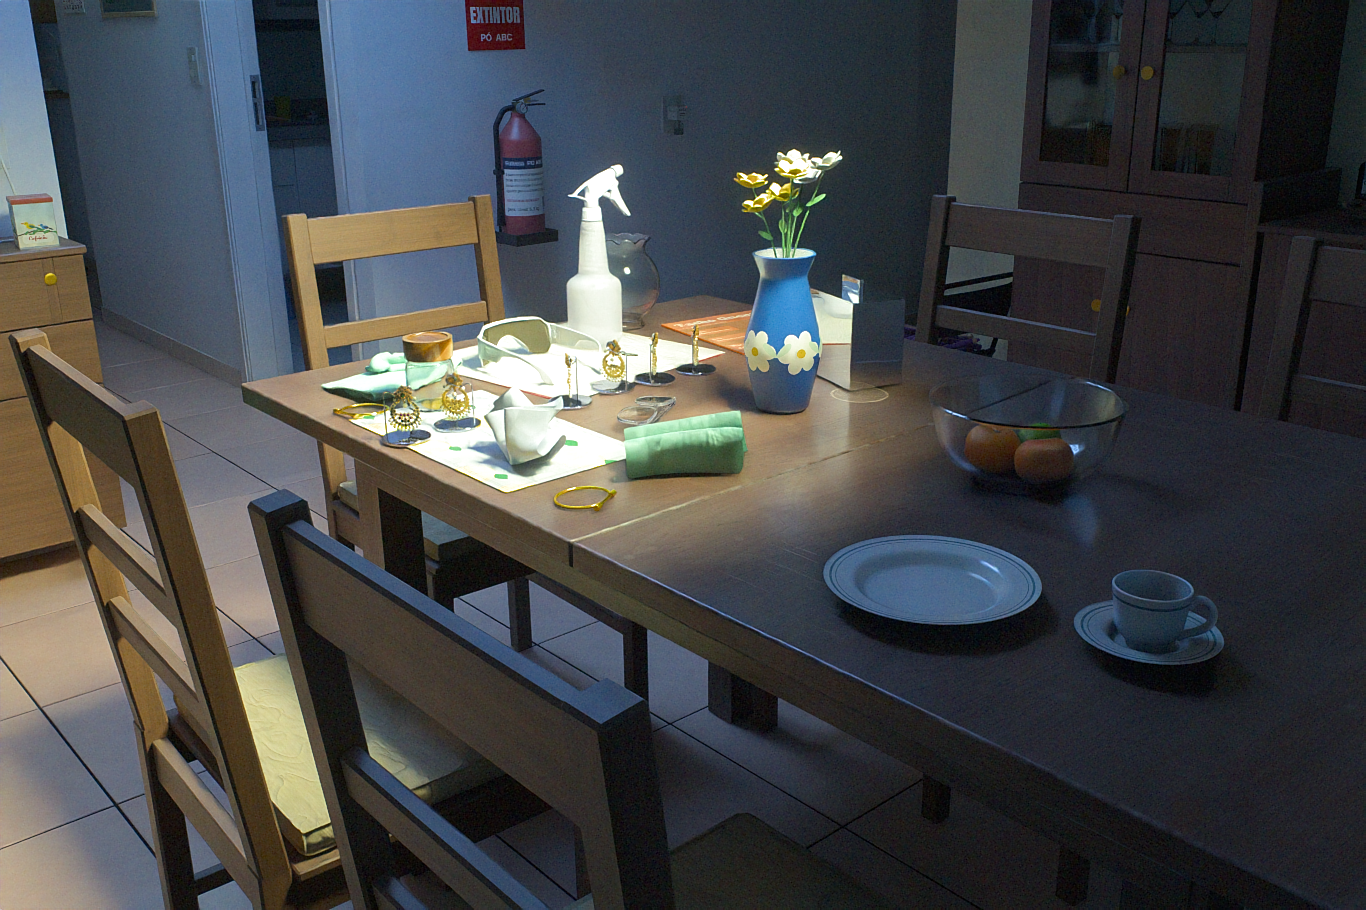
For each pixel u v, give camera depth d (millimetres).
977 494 1373
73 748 2327
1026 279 3352
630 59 4087
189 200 4607
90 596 2946
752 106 4482
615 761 608
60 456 1408
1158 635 999
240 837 1281
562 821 2096
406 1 3537
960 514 1318
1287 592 1132
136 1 4550
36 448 2872
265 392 1784
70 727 2394
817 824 2081
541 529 1297
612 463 1482
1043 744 901
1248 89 2812
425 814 867
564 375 1848
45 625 2804
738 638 1092
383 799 898
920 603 1108
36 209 2783
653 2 4094
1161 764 875
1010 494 1372
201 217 4556
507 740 699
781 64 4526
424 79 3628
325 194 5601
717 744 2313
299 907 1315
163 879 1625
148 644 1374
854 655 1029
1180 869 805
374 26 3493
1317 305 2704
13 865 2002
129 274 5293
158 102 4625
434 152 3703
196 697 1265
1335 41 2946
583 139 4039
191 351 4913
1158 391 3136
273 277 4486
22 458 2858
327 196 5609
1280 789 845
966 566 1171
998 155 3752
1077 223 2150
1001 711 944
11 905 1911
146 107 4727
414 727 1488
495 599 2905
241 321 4466
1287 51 2804
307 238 2214
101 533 1365
